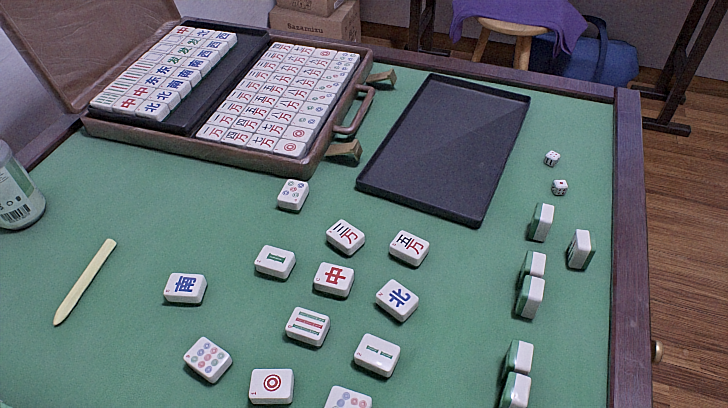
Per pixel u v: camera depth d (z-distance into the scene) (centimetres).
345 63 82.8
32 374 49.7
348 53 84.9
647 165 178.8
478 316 53.5
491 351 50.7
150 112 70.5
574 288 55.6
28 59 67.1
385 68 87.1
